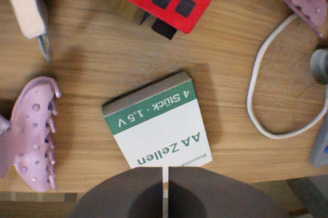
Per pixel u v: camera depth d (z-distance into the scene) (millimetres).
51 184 238
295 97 315
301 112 333
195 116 261
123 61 230
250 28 249
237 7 234
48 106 216
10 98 215
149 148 264
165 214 1691
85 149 264
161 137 262
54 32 200
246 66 270
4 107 217
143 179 111
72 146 258
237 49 257
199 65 254
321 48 289
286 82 298
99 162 277
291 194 2074
